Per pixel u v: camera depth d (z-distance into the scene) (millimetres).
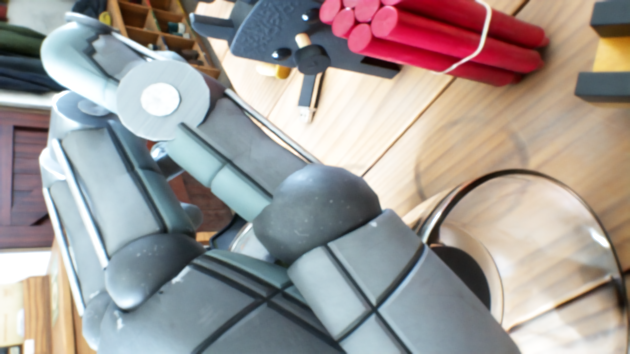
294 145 98
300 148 98
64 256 117
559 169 212
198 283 82
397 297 79
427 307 79
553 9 219
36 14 2828
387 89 309
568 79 211
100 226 97
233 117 95
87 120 111
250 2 226
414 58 186
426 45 175
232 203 94
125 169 103
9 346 1246
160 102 93
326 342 79
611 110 196
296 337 78
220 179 92
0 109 2119
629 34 164
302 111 380
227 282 83
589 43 205
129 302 86
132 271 85
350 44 179
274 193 90
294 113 402
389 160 303
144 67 94
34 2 2931
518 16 233
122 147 107
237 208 94
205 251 94
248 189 90
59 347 1134
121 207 96
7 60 2203
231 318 79
